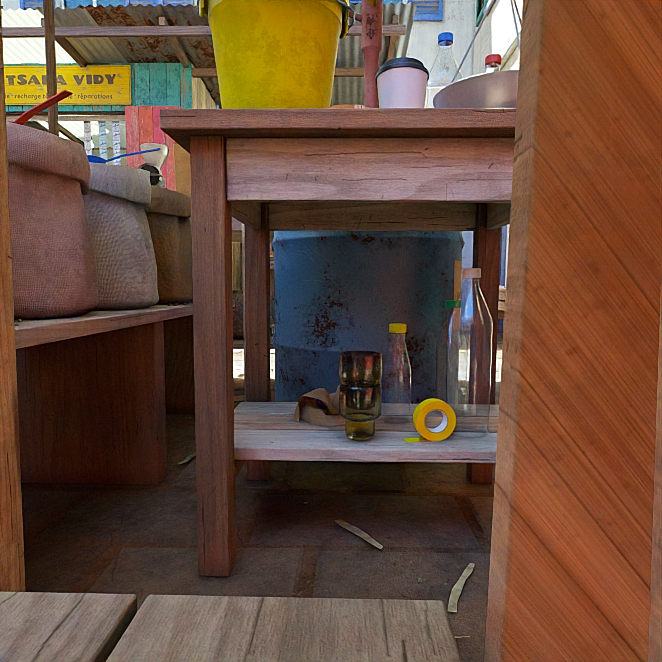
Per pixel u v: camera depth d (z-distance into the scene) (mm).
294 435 920
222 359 780
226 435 790
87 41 4420
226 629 236
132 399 1163
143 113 4523
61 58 4671
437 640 229
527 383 196
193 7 3945
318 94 812
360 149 756
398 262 1295
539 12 177
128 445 1173
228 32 780
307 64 786
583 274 189
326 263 1315
